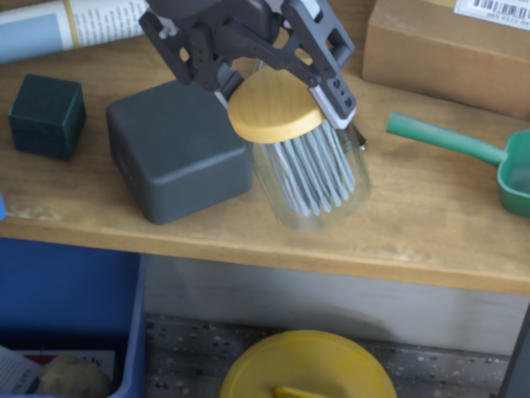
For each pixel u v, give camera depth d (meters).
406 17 1.104
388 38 1.105
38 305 1.750
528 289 1.038
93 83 1.151
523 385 1.218
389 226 1.057
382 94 1.148
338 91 0.775
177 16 0.738
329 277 1.708
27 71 1.159
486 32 1.094
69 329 1.792
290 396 1.629
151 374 1.872
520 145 1.077
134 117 1.046
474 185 1.086
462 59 1.096
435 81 1.128
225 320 1.832
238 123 0.799
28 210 1.061
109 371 1.750
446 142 1.052
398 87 1.150
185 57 1.173
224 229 1.053
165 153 1.023
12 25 1.129
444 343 1.806
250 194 1.076
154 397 1.849
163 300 1.809
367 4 1.220
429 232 1.054
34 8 1.142
